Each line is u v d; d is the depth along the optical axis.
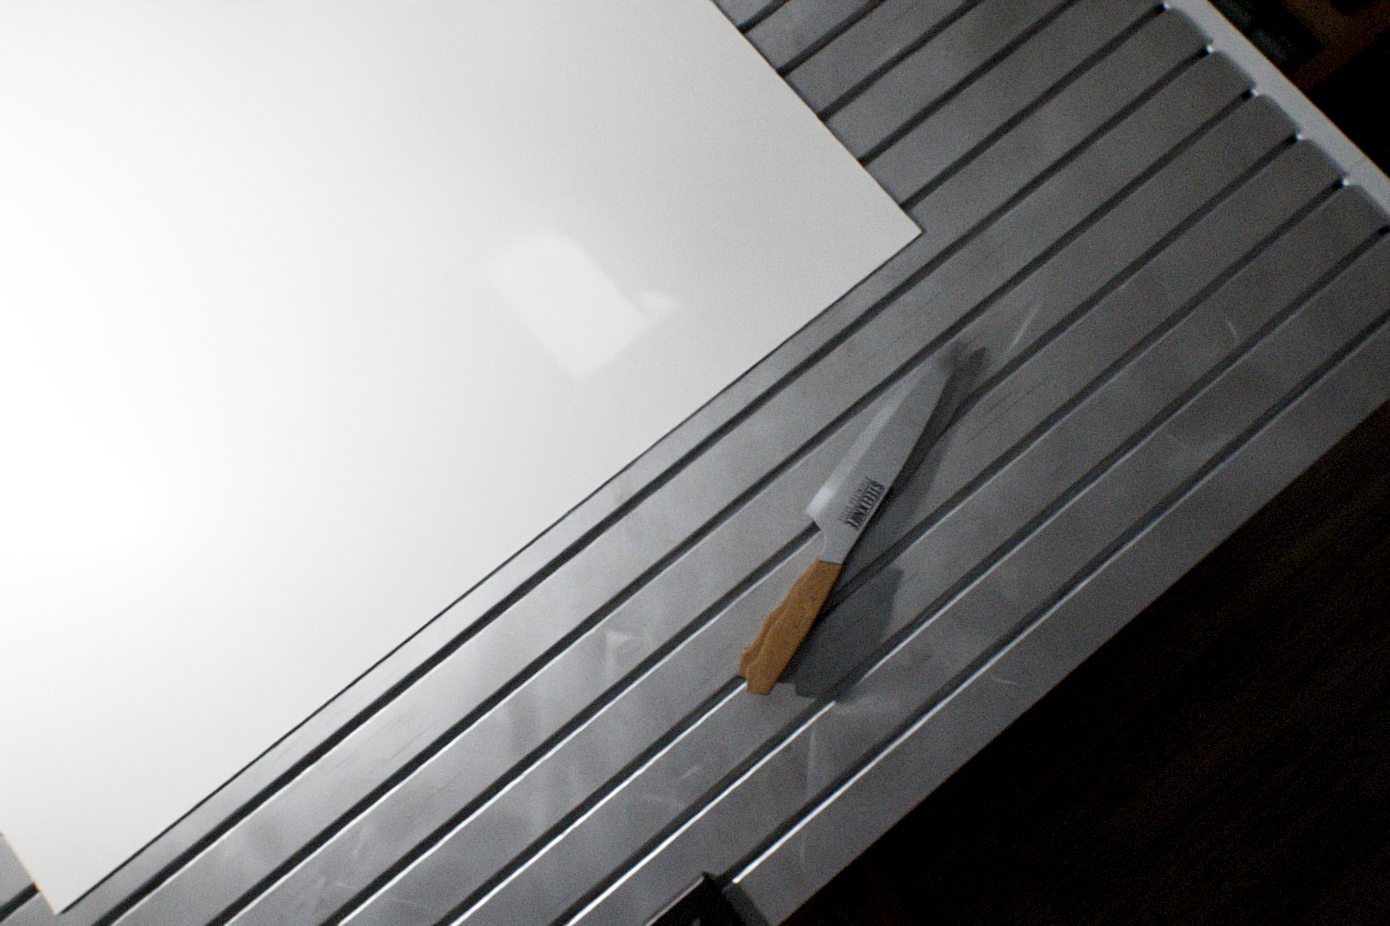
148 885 0.527
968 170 0.582
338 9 0.602
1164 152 0.583
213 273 0.572
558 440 0.553
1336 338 0.562
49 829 0.519
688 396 0.557
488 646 0.536
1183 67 0.606
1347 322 0.564
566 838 0.519
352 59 0.596
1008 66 0.594
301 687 0.531
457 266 0.572
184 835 0.520
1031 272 0.583
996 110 0.589
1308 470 1.435
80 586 0.541
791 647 0.510
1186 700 1.380
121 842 0.518
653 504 0.549
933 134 0.587
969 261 0.572
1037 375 0.560
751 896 0.513
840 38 0.598
